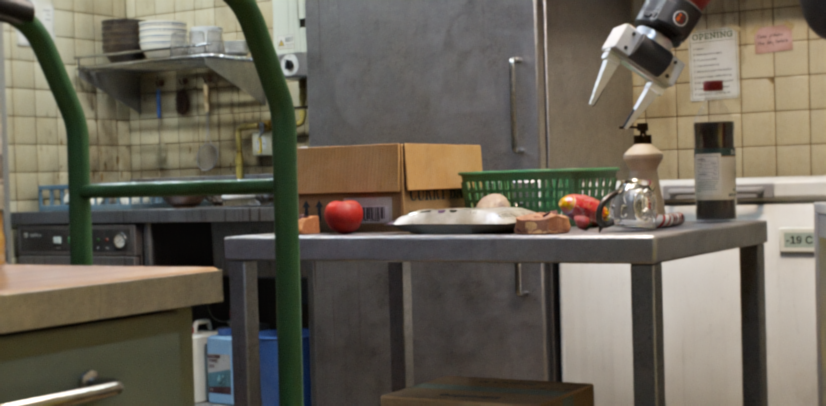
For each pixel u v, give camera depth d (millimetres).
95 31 4873
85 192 1413
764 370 2232
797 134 3687
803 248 3040
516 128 3351
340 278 3711
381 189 2184
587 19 3633
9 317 854
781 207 3075
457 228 2016
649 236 1787
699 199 2203
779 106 3710
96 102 4875
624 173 3852
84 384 913
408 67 3566
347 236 2061
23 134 4570
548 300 3401
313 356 3863
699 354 3194
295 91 4604
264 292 4710
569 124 3522
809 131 3670
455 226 2015
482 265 3468
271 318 4698
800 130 3682
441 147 2292
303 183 2259
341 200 2234
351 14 3657
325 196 2250
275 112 1271
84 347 918
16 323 859
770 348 3102
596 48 3685
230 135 4765
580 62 3589
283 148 1272
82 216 1423
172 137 4912
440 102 3517
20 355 868
